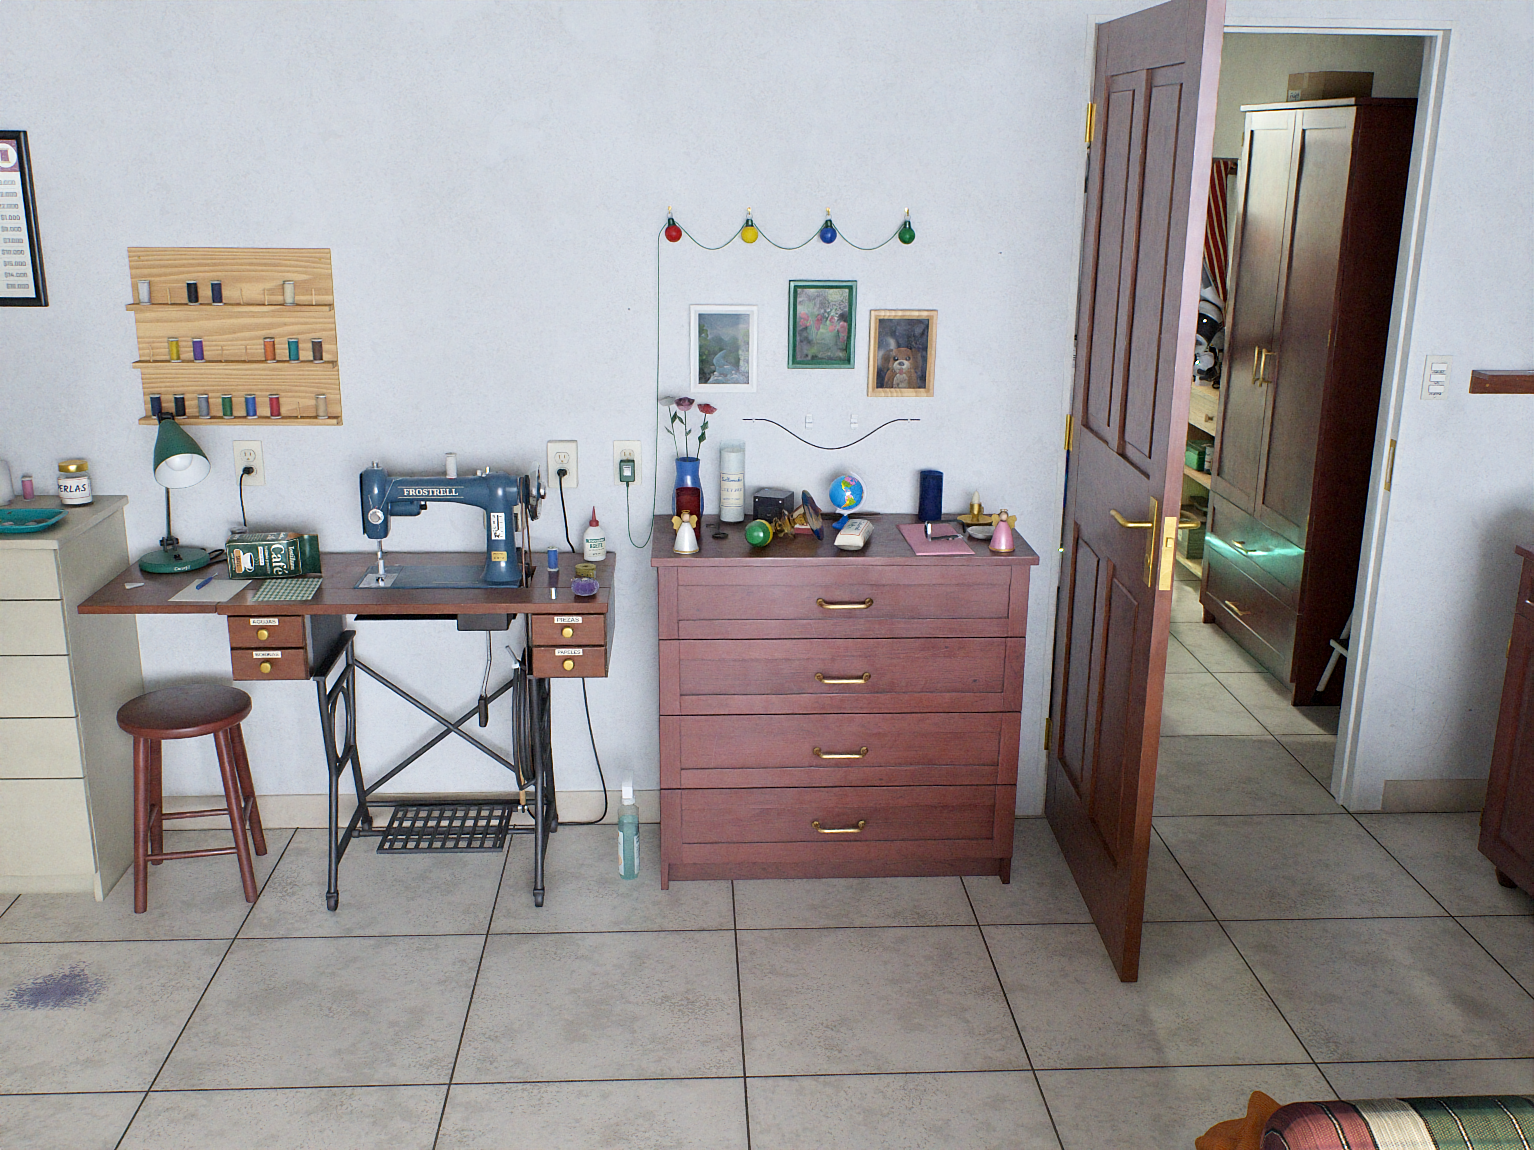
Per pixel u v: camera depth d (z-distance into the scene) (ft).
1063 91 11.621
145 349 11.742
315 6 11.145
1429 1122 5.095
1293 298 15.881
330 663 11.425
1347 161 14.511
